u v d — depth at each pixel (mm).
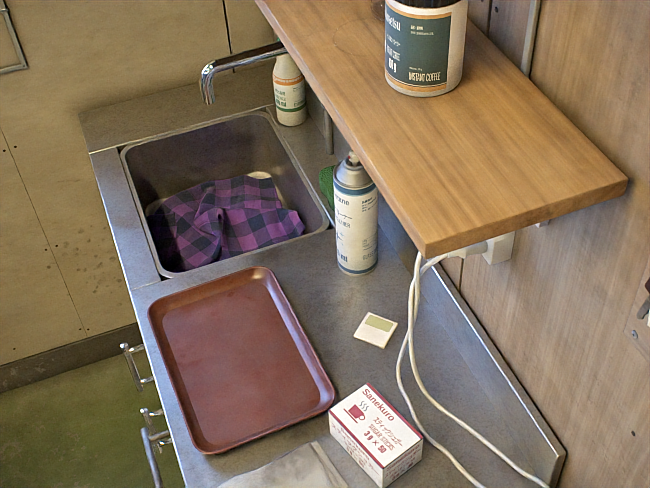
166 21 1635
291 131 1600
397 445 1044
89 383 2177
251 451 1116
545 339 966
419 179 708
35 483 1981
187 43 1685
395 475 1064
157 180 1671
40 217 1842
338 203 1230
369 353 1220
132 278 1349
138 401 2130
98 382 2178
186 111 1661
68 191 1822
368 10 907
